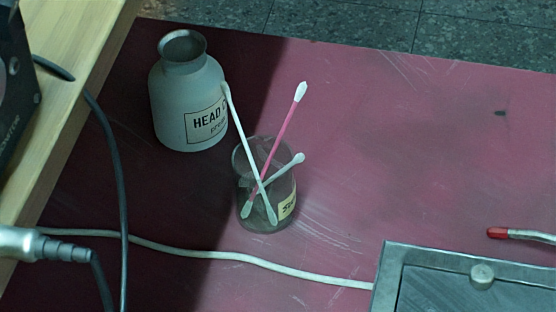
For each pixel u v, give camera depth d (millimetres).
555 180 879
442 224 851
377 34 2259
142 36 1001
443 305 691
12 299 810
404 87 952
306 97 945
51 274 825
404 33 2260
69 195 876
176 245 841
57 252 450
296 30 2271
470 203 865
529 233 821
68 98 535
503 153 899
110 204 869
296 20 2291
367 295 808
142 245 839
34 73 520
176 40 867
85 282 819
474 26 2271
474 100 940
